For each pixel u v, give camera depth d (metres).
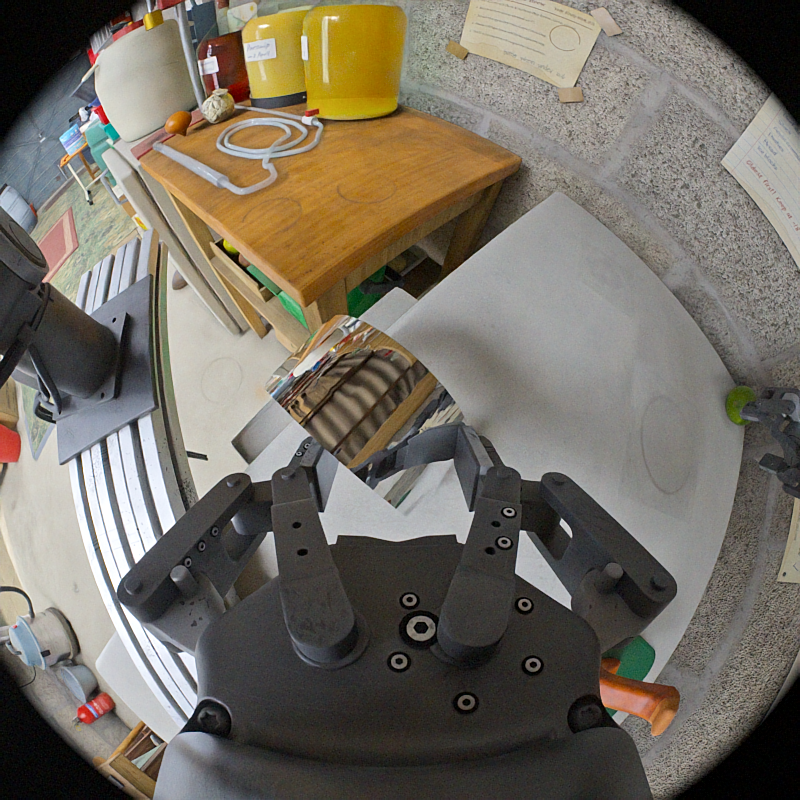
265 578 0.176
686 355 0.292
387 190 0.284
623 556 0.054
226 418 1.014
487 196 0.420
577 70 0.182
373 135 0.327
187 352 1.065
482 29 0.190
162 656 0.109
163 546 0.053
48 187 1.232
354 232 0.258
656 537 0.215
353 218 0.264
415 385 0.116
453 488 0.211
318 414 0.107
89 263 1.131
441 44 0.248
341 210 0.267
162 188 0.418
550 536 0.087
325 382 0.112
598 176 0.312
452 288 0.262
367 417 0.109
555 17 0.116
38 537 0.636
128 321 0.170
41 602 0.494
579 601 0.054
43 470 0.761
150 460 0.151
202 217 0.275
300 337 0.606
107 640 0.596
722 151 0.124
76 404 0.140
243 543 0.082
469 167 0.321
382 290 0.484
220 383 1.049
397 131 0.338
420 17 0.204
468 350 0.245
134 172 0.326
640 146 0.222
